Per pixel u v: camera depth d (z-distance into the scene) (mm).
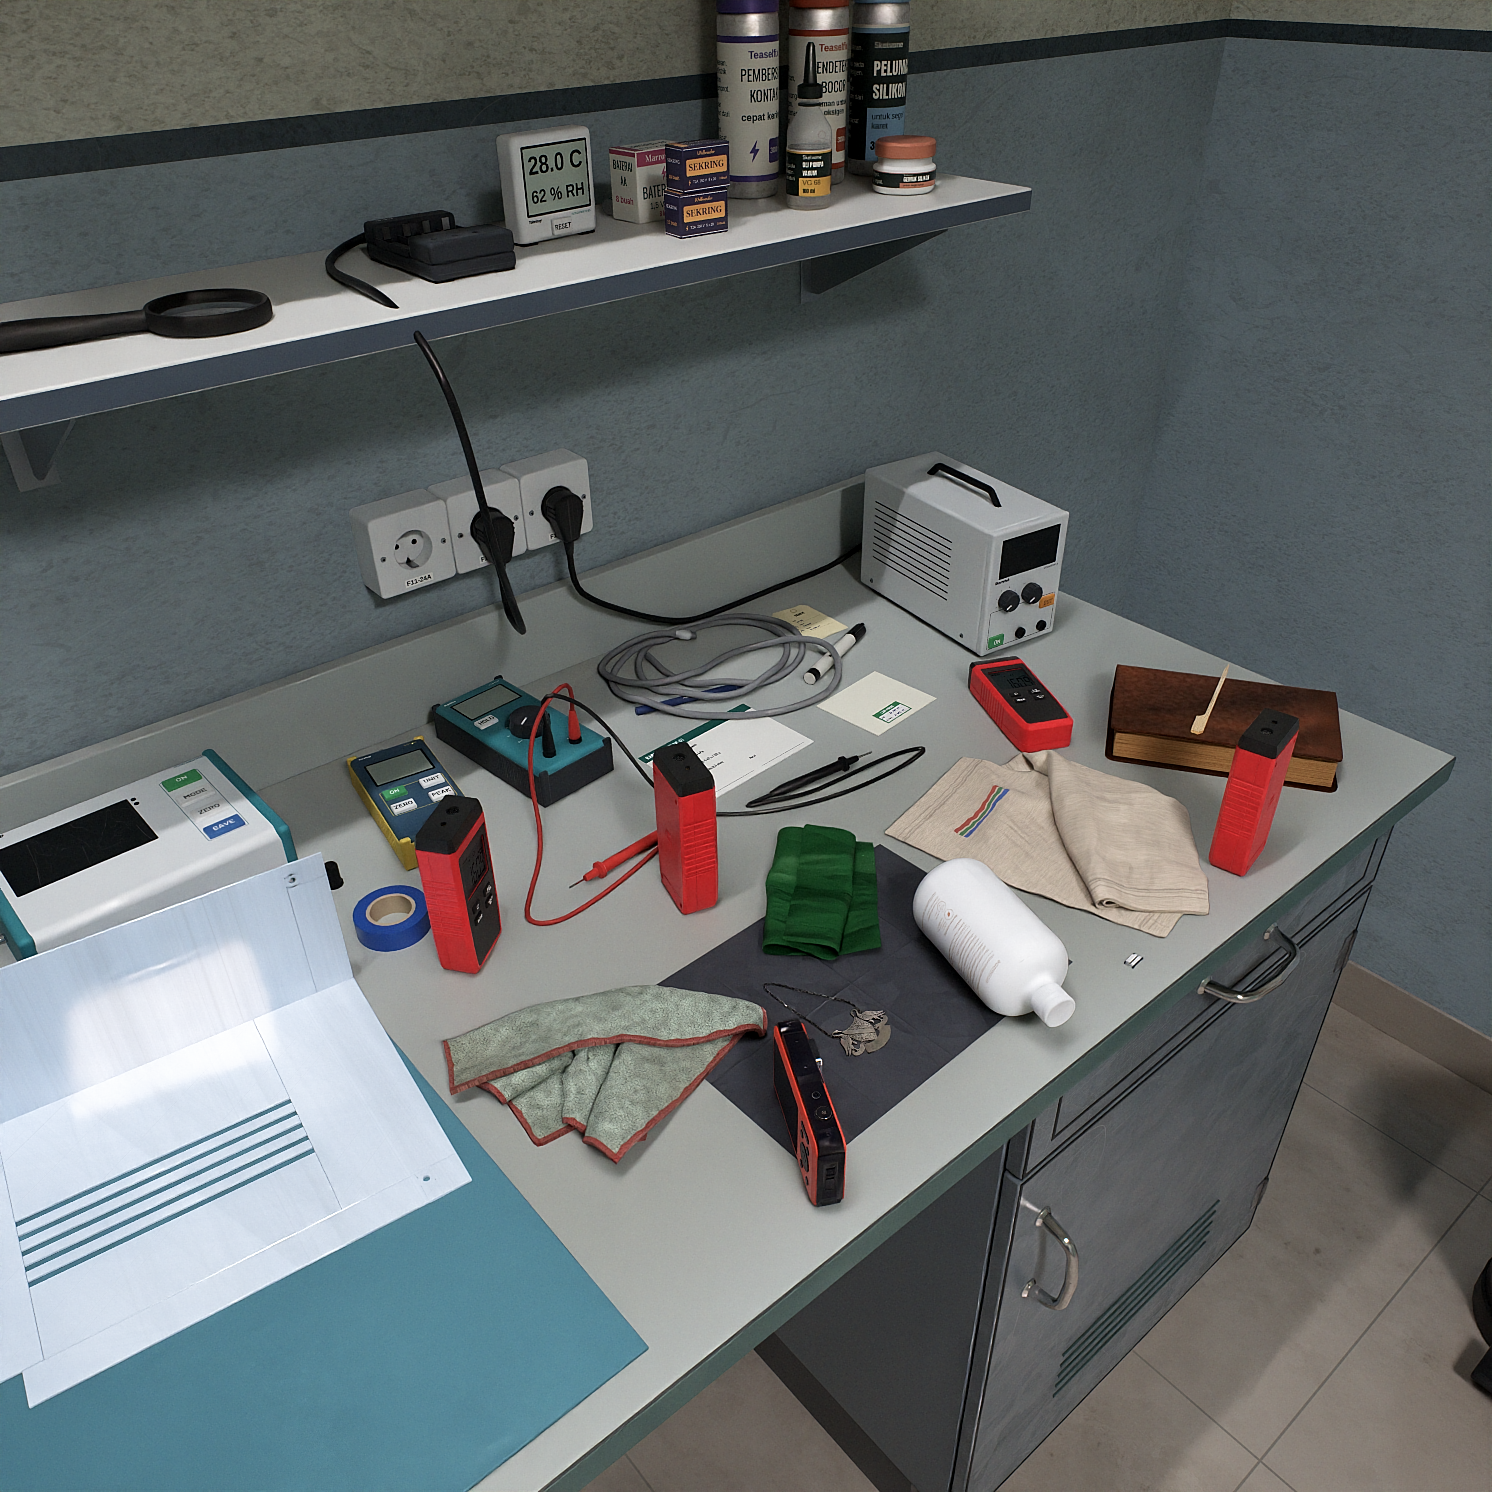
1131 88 1633
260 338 833
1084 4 1511
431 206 1099
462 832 928
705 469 1438
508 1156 847
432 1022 951
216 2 928
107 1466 677
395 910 1055
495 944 1022
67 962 841
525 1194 822
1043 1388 1361
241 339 832
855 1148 848
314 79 994
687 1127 865
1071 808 1117
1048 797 1155
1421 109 1564
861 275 1465
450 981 987
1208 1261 1620
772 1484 1524
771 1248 786
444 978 990
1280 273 1778
